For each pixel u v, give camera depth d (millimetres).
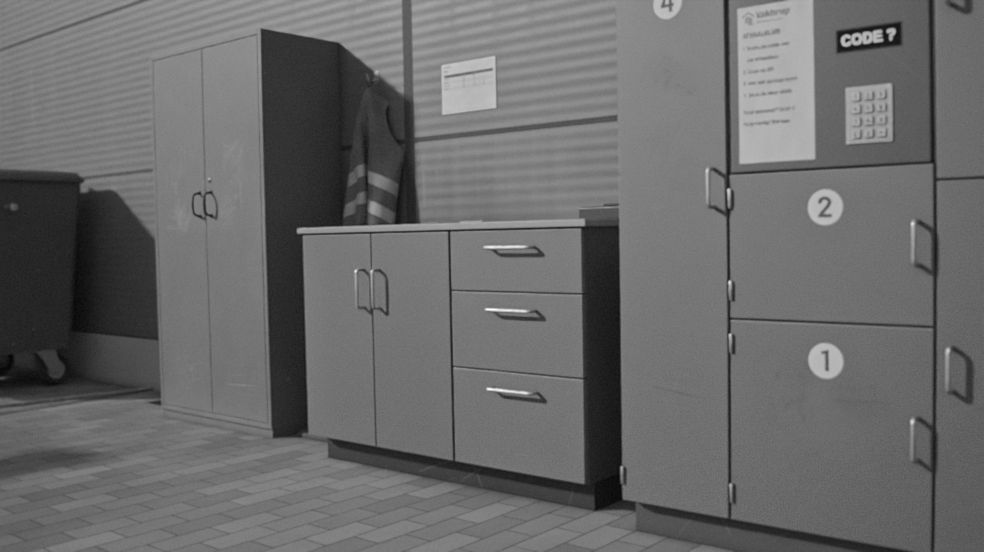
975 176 2116
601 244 2990
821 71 2331
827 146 2331
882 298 2261
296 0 4668
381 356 3495
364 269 3530
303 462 3756
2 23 6794
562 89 3680
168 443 4147
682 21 2566
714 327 2548
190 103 4503
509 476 3236
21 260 5594
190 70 4492
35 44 6470
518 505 3101
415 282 3366
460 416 3259
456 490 3300
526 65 3785
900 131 2217
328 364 3687
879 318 2268
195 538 2805
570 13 3639
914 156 2200
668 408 2650
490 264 3142
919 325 2210
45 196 5674
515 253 3073
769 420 2460
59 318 5803
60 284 5791
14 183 5525
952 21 2129
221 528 2901
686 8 2556
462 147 4021
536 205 3786
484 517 2975
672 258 2620
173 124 4603
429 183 4152
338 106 4487
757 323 2470
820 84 2334
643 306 2687
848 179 2300
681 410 2624
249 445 4084
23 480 3518
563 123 3684
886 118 2233
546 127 3737
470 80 3971
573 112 3653
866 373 2294
